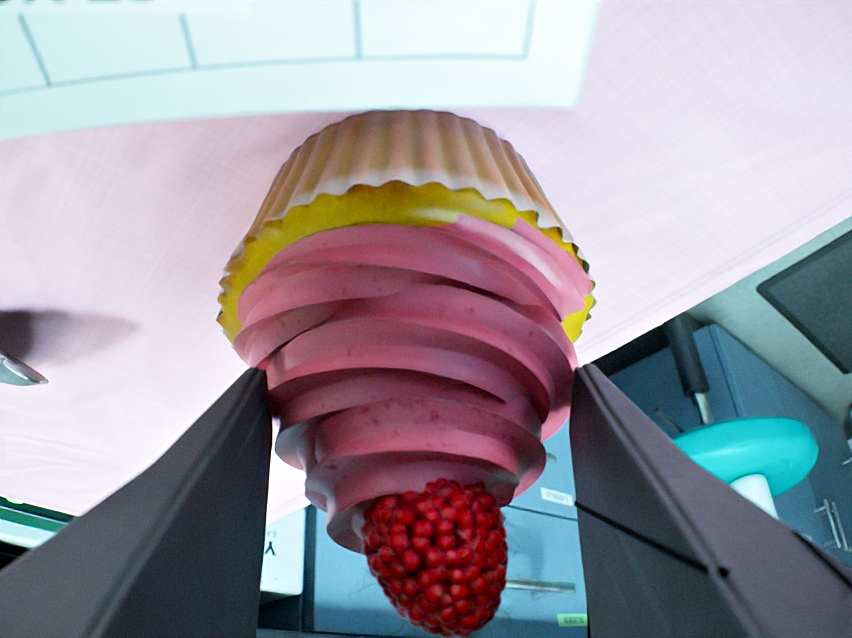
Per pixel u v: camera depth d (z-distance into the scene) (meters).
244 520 0.079
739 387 1.431
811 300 1.619
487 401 0.086
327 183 0.085
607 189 0.120
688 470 0.064
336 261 0.081
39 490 0.256
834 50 0.091
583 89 0.100
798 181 0.118
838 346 1.853
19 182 0.108
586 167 0.115
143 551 0.053
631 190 0.120
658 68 0.096
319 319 0.088
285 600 0.498
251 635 0.080
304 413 0.086
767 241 0.135
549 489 0.735
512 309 0.088
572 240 0.093
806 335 1.792
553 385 0.093
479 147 0.096
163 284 0.138
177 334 0.155
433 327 0.079
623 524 0.071
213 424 0.075
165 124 0.101
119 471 0.235
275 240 0.088
